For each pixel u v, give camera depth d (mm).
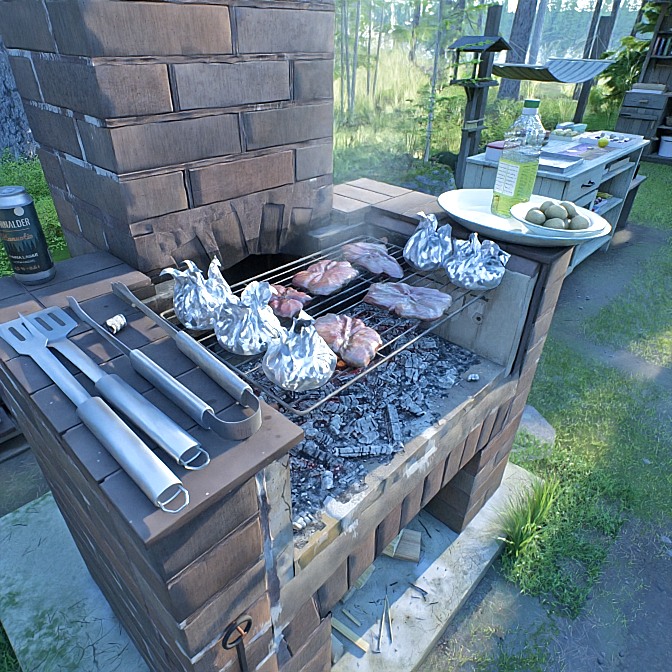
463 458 1174
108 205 914
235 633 667
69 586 1331
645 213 4412
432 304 927
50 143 1004
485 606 1364
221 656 663
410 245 1109
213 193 990
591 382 2256
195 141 918
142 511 470
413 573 1379
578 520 1612
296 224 1202
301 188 1166
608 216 3536
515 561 1474
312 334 715
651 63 6145
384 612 1282
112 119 795
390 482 908
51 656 1182
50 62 846
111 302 824
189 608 561
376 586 1345
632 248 3692
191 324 847
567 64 6238
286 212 1160
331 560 820
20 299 828
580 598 1373
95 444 544
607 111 8419
